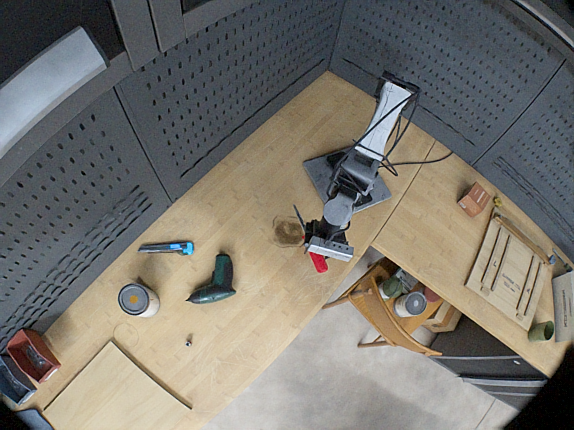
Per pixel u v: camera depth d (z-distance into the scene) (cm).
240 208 94.7
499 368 92.6
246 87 84.8
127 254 85.5
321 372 148.8
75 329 72.2
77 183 54.2
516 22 56.6
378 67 107.1
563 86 56.2
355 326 162.8
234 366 72.0
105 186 62.4
